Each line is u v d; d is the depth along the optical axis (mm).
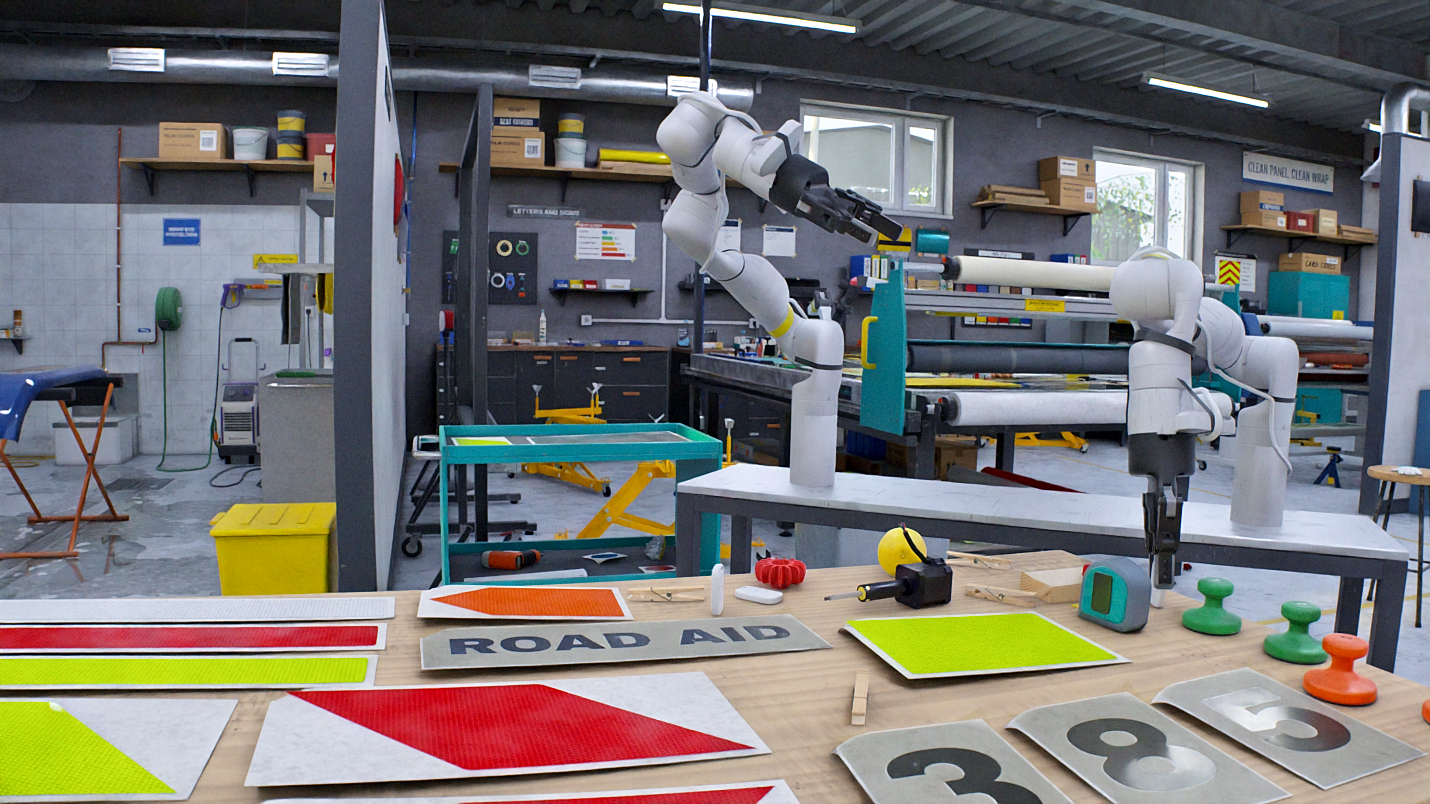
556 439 2598
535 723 688
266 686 731
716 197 1525
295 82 6639
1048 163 9058
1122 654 867
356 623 910
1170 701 726
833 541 2820
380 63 2867
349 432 2680
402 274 6509
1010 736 692
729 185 8220
